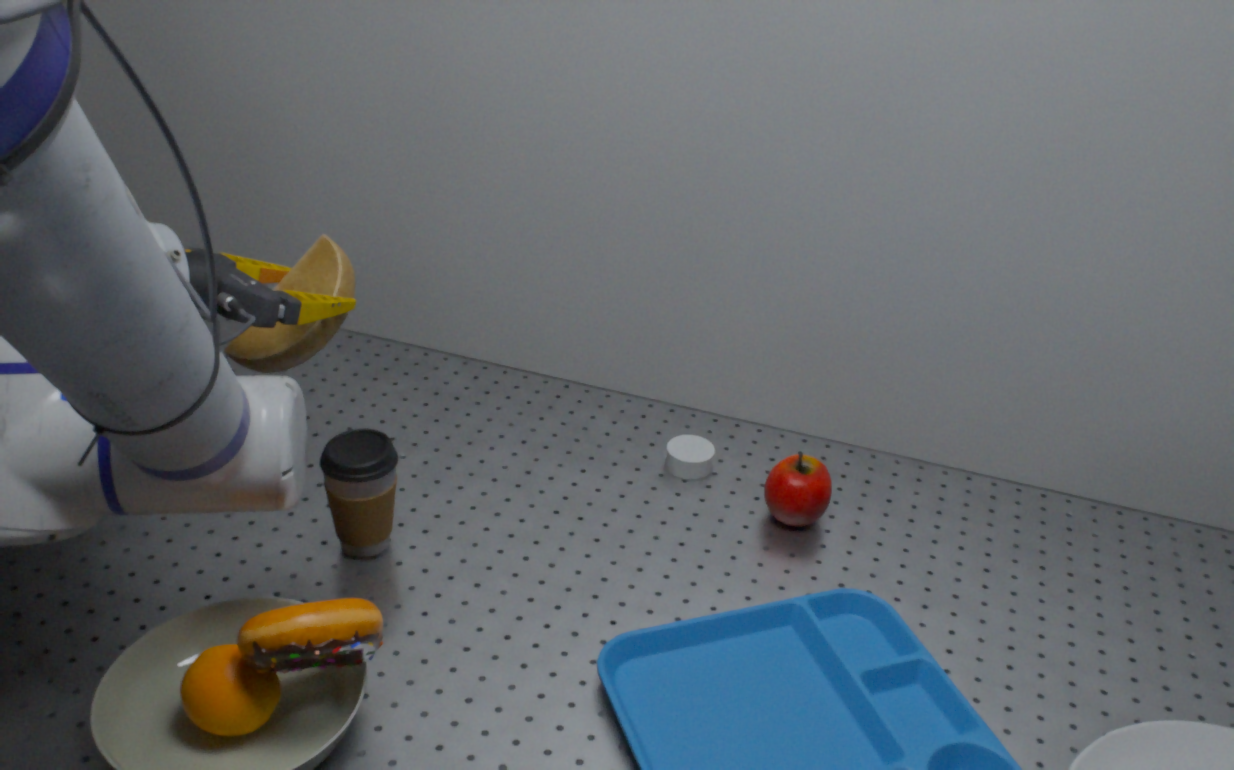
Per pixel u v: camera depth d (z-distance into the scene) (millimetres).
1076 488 1157
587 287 1219
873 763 838
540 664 903
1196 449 1097
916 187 1055
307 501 1063
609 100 1106
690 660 916
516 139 1158
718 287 1170
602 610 963
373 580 975
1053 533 1104
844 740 855
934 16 977
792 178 1088
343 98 1197
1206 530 1127
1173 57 935
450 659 901
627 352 1244
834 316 1146
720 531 1069
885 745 841
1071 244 1037
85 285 485
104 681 806
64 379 564
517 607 958
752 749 841
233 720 785
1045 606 1009
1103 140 984
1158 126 965
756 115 1068
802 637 944
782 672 912
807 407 1208
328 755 811
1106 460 1132
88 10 412
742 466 1169
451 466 1128
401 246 1268
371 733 831
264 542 1007
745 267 1150
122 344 544
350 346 1320
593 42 1082
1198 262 1010
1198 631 995
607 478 1136
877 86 1021
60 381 570
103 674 861
